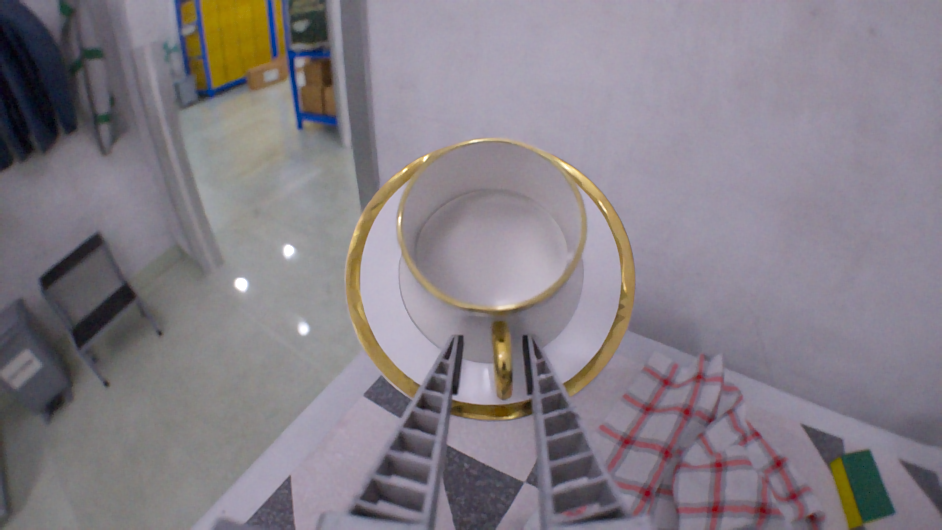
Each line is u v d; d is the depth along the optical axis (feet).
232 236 6.669
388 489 0.298
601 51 1.236
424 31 1.554
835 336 1.171
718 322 1.551
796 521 0.684
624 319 0.563
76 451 2.973
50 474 2.605
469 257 0.613
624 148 1.410
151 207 5.306
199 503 2.956
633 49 1.165
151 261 5.578
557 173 0.451
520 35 1.361
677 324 1.694
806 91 0.851
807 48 0.770
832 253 1.049
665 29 1.053
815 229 1.064
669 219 1.458
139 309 5.102
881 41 0.582
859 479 0.666
